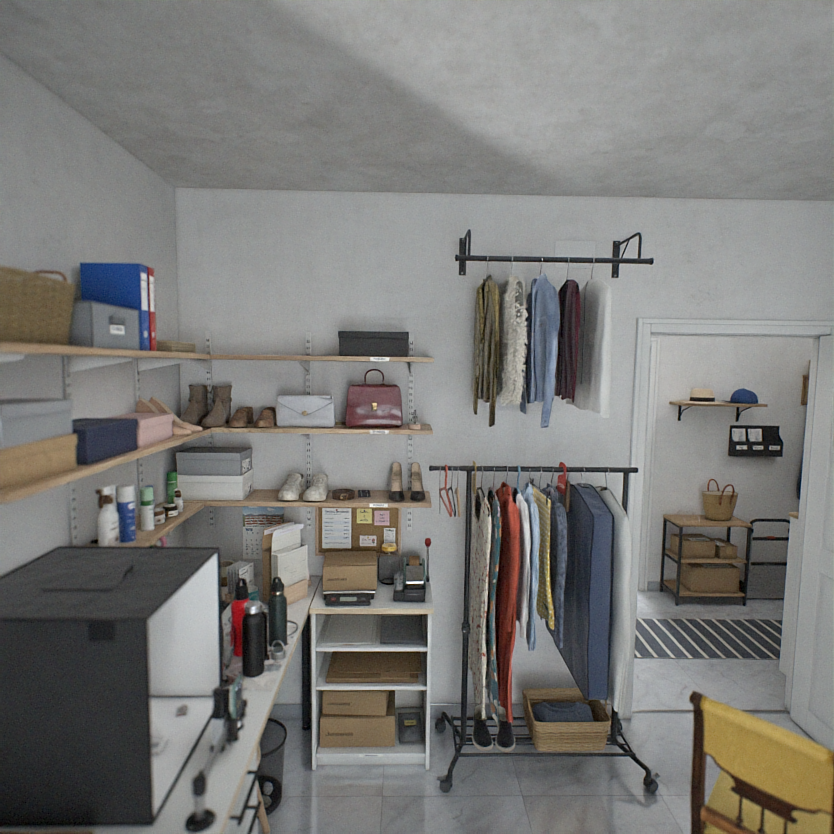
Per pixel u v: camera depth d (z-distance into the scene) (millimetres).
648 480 4598
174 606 1767
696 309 2792
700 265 2772
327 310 2753
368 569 2584
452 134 2022
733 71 1573
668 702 3128
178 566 1598
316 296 2745
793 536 3261
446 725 2900
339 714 2619
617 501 2418
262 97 1761
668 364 4524
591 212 2736
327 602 2502
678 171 2371
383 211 2714
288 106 1820
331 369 2780
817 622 2816
